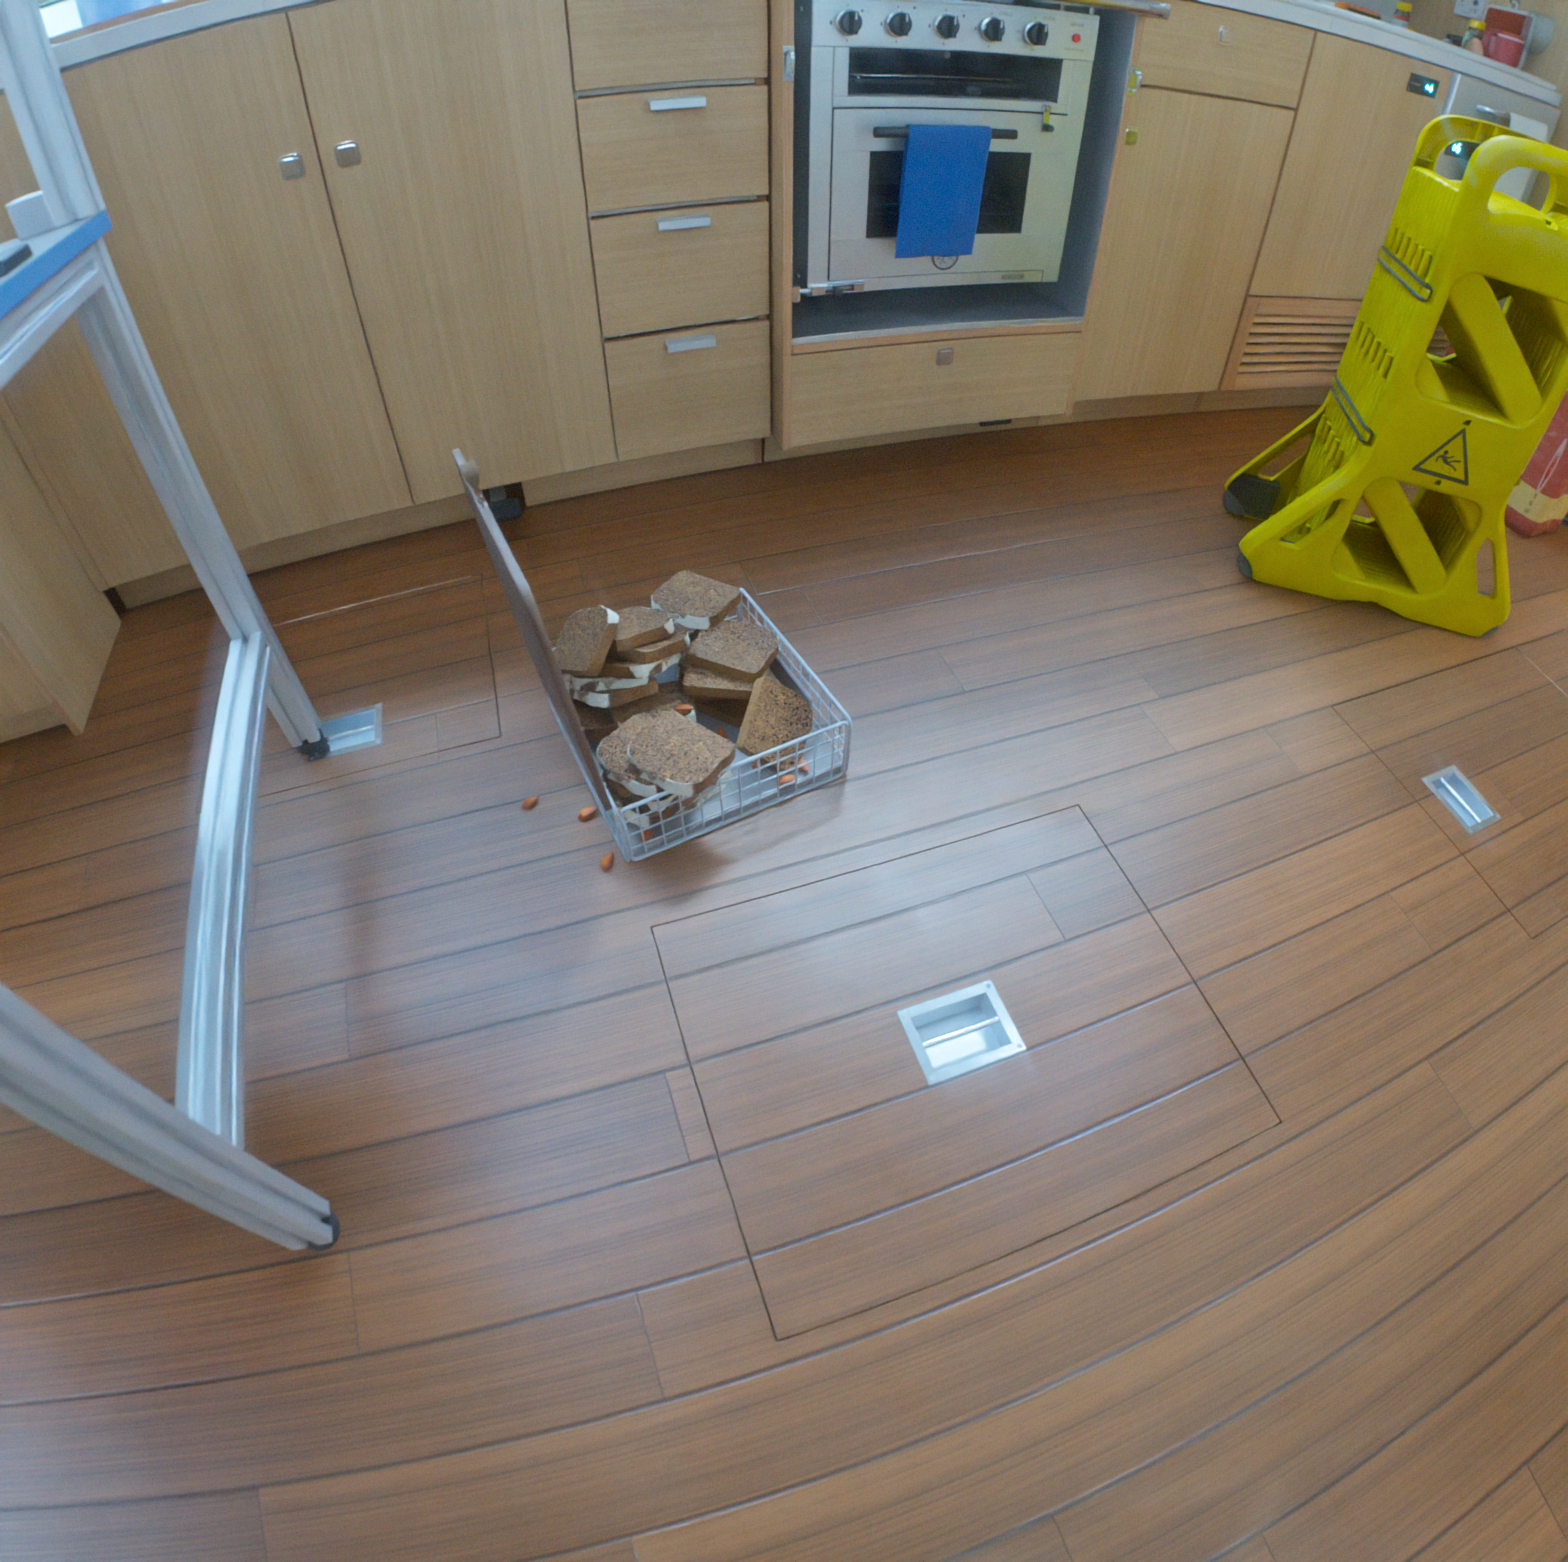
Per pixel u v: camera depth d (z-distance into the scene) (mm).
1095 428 1747
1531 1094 759
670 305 1270
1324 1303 645
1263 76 1202
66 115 518
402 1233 702
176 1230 680
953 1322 661
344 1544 516
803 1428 604
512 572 685
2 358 449
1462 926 912
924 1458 585
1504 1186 696
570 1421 602
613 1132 778
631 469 1531
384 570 1389
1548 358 971
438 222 1058
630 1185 744
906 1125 785
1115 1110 788
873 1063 828
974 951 913
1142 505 1533
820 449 1629
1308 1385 598
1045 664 1223
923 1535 543
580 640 1046
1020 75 1229
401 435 1274
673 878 976
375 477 1309
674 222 1151
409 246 1068
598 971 895
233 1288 651
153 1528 497
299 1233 635
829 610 1301
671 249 1202
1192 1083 803
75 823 1015
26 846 985
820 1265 698
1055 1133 775
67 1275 633
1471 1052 800
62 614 1122
